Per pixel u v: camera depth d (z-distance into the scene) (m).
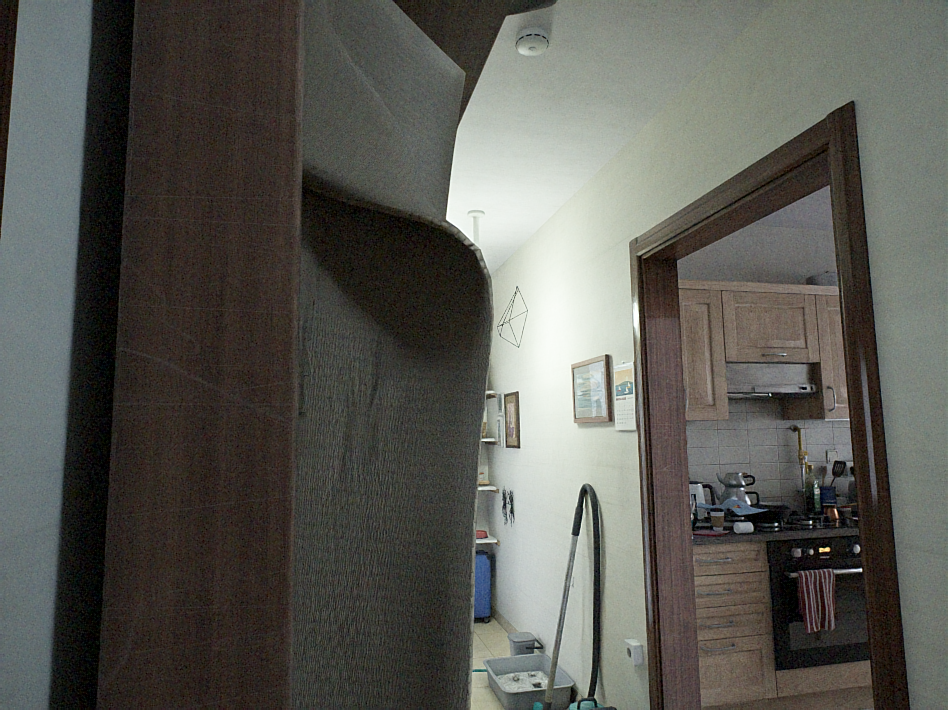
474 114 2.514
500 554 4.681
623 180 2.812
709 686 2.891
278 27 0.202
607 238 2.964
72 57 0.186
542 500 3.797
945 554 1.333
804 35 1.750
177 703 0.173
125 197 0.185
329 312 0.281
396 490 0.272
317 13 0.294
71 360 0.188
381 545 0.268
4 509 0.150
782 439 3.782
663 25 1.980
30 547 0.163
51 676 0.177
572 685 3.202
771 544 3.019
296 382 0.193
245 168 0.194
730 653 2.937
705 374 3.339
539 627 3.819
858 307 1.546
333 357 0.278
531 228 3.927
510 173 3.091
